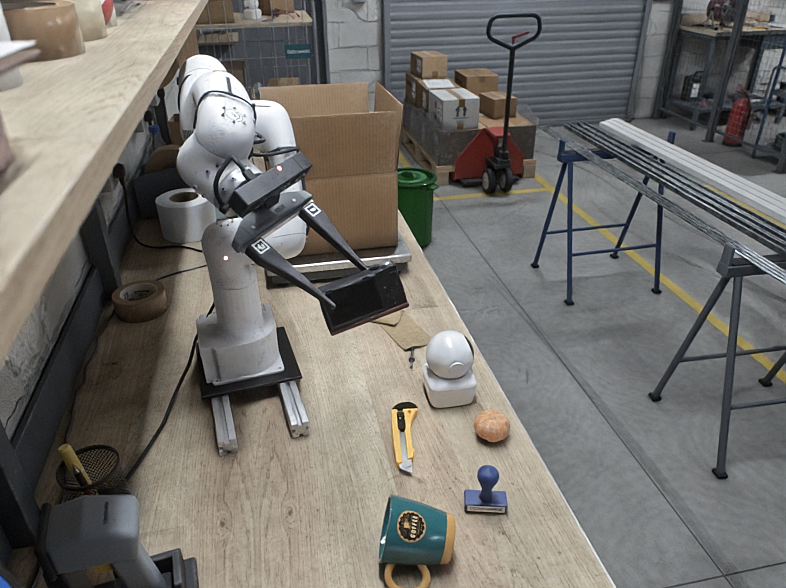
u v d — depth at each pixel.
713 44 5.504
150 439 1.032
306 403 1.109
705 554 1.861
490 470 0.865
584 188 4.568
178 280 1.514
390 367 1.199
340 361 1.218
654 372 2.638
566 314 3.048
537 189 4.557
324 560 0.828
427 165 4.992
